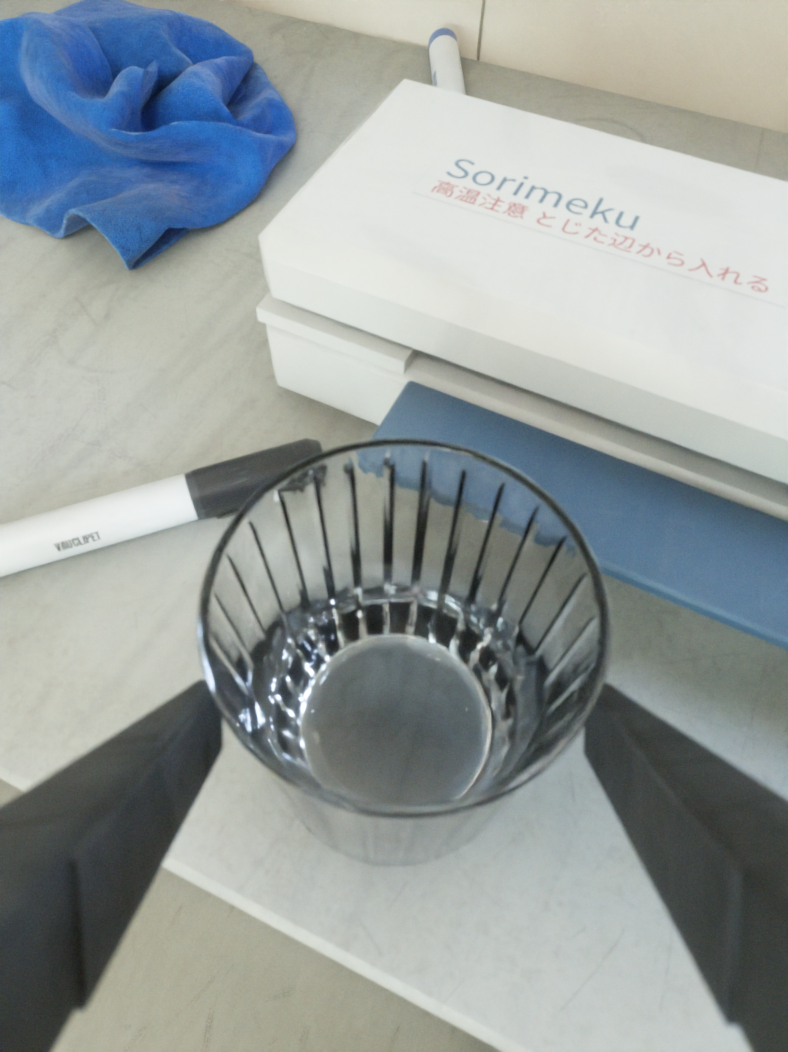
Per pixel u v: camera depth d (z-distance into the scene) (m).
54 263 0.340
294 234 0.232
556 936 0.199
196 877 0.208
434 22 0.431
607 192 0.241
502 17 0.414
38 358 0.310
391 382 0.256
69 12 0.392
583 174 0.246
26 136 0.357
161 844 0.113
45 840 0.086
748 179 0.244
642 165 0.248
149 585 0.254
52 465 0.281
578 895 0.204
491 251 0.226
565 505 0.223
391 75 0.424
